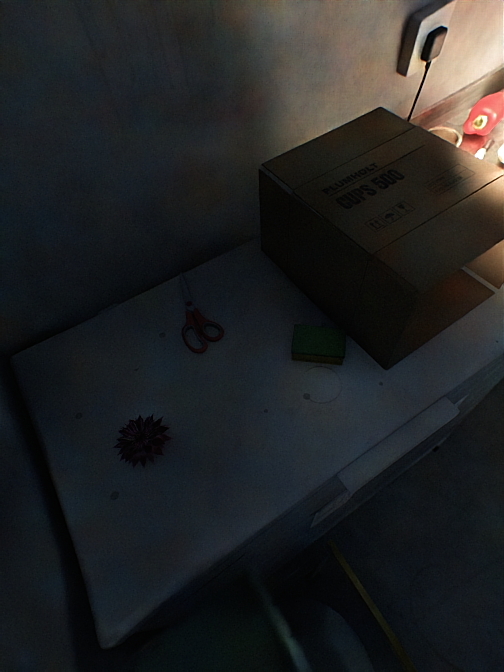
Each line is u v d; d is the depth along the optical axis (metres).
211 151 0.805
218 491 0.612
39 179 0.668
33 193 0.677
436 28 0.882
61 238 0.755
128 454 0.619
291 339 0.758
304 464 0.628
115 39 0.608
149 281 0.947
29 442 0.722
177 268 0.968
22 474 0.629
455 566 1.291
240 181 0.896
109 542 0.581
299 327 0.732
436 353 0.728
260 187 0.751
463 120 1.123
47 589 0.536
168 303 0.819
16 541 0.522
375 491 1.308
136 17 0.607
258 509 0.595
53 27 0.573
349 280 0.658
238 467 0.630
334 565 1.301
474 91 1.110
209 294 0.827
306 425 0.663
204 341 0.749
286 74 0.786
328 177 0.691
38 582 0.524
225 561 0.626
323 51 0.800
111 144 0.691
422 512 1.376
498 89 1.167
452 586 1.265
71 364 0.748
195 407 0.689
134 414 0.687
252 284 0.838
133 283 0.924
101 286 0.880
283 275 0.848
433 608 1.237
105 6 0.586
